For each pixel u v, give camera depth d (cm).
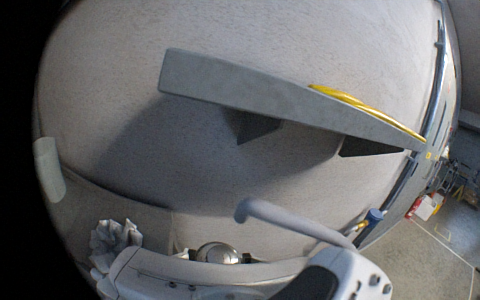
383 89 41.9
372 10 30.9
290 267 10.2
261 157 31.8
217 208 31.3
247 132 20.6
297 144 34.5
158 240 16.7
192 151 25.1
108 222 9.1
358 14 29.7
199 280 5.4
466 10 51.8
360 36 32.1
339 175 45.6
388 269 76.6
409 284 49.7
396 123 19.9
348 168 46.5
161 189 23.7
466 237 81.2
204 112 24.1
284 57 26.8
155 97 19.1
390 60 39.7
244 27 22.0
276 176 35.1
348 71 33.9
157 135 21.0
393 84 43.8
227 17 20.1
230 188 31.1
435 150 104.8
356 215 67.7
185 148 24.3
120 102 15.5
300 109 8.2
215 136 26.3
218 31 20.4
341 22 28.7
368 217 63.3
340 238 5.6
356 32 31.2
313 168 39.3
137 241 11.6
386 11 33.0
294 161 35.8
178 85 5.3
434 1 48.9
